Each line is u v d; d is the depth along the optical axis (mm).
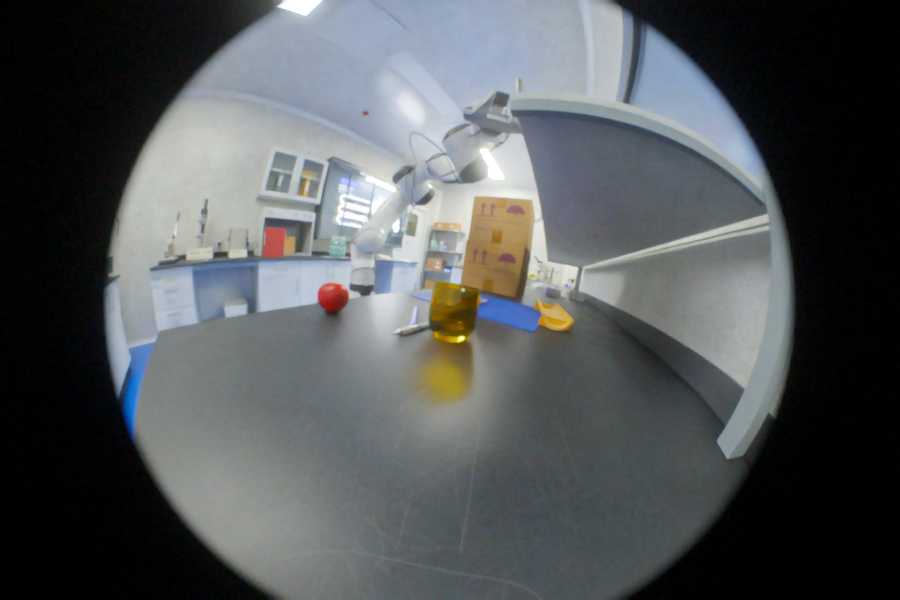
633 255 626
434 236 5292
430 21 473
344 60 809
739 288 89
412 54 886
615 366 277
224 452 51
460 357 269
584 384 221
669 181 135
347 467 89
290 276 1805
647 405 160
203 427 53
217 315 1370
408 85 1368
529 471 103
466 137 448
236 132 880
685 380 200
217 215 1158
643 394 186
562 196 351
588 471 94
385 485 84
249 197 1467
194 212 853
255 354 165
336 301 337
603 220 402
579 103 102
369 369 205
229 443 60
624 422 140
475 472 103
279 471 65
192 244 948
